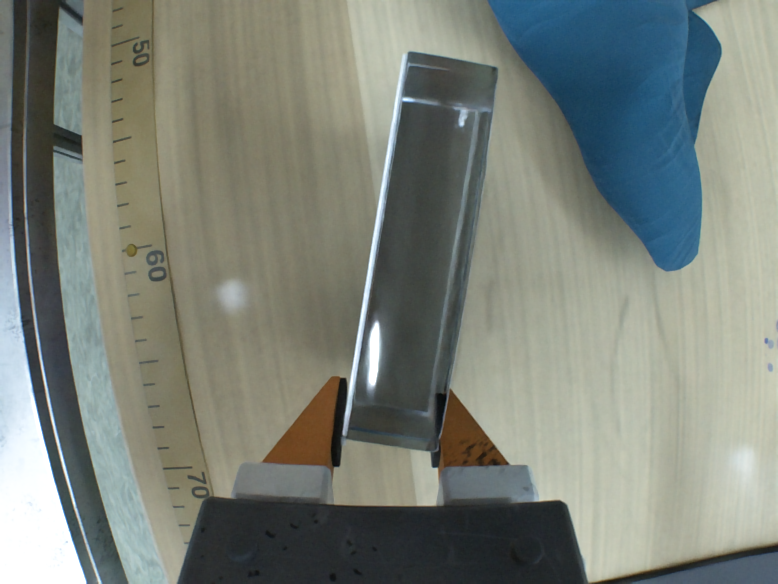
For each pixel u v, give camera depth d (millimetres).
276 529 85
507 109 183
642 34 139
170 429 191
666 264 166
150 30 180
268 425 191
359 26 181
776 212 185
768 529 195
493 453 115
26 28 254
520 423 191
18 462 258
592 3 144
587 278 187
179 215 186
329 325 189
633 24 140
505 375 190
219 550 80
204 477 192
